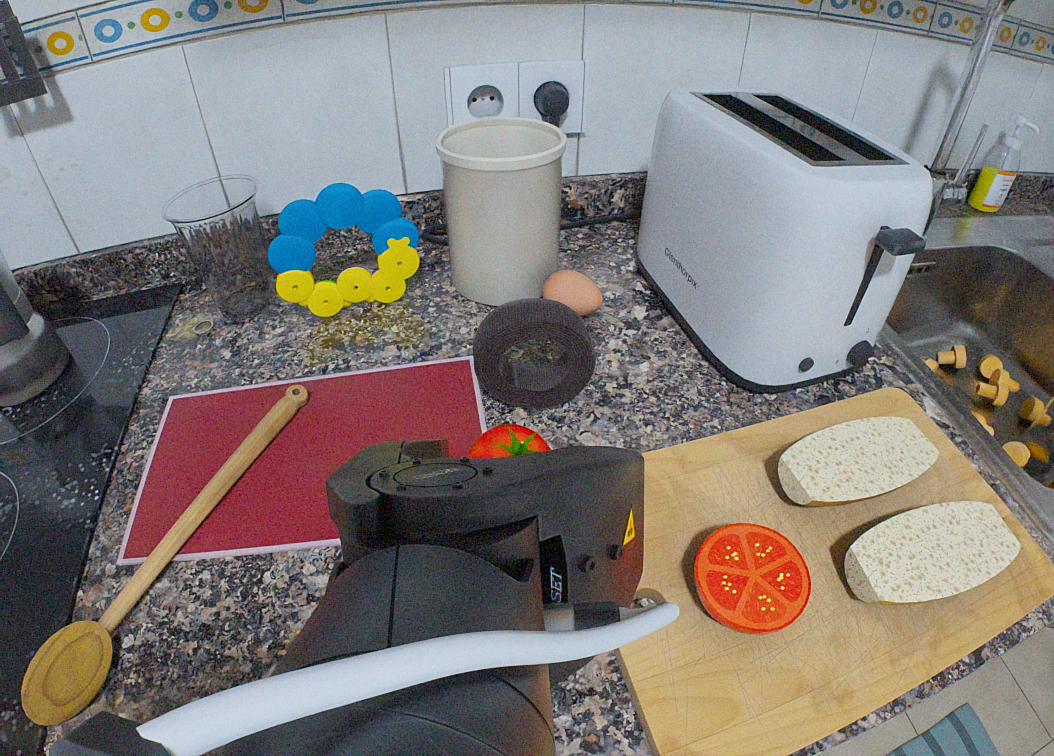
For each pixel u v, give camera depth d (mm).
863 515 334
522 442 338
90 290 542
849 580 289
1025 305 657
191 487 359
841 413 403
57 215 484
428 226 614
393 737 68
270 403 423
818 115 422
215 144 494
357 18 452
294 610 302
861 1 534
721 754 233
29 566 296
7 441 375
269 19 430
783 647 273
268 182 539
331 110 507
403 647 79
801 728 239
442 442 252
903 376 458
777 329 389
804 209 329
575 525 179
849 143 397
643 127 603
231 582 311
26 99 371
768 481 357
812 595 295
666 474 363
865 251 349
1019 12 569
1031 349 655
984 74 634
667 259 495
